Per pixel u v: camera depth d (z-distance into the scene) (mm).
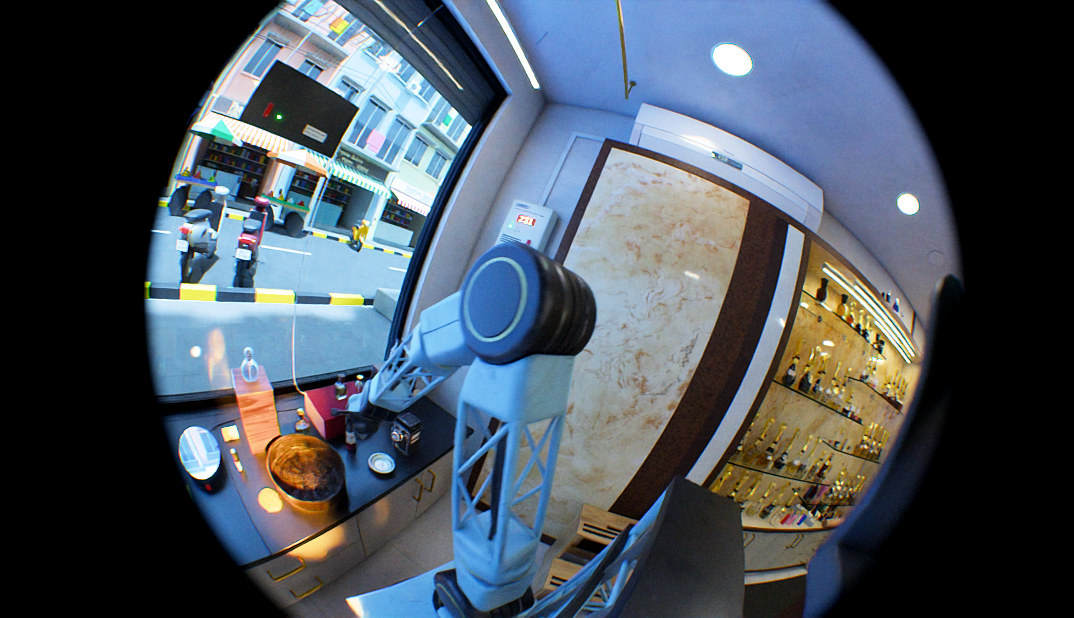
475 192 1294
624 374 967
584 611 591
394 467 670
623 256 976
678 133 984
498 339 212
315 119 368
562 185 1380
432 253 1205
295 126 317
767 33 267
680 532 157
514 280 212
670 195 927
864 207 600
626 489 943
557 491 1024
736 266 855
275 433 380
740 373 847
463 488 228
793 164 851
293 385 634
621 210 978
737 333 852
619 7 440
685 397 900
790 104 524
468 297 242
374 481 561
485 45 733
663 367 929
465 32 627
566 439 1019
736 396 843
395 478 627
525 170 1441
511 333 206
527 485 1062
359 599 117
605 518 865
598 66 937
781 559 624
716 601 67
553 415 243
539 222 1299
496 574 179
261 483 223
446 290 1430
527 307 202
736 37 388
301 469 392
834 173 643
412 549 682
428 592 224
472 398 231
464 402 243
